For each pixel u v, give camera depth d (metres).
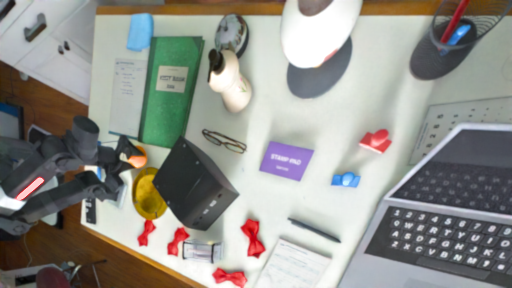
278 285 0.632
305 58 0.377
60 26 1.048
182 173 0.557
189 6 0.566
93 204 0.897
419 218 0.450
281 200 0.578
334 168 0.509
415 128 0.433
